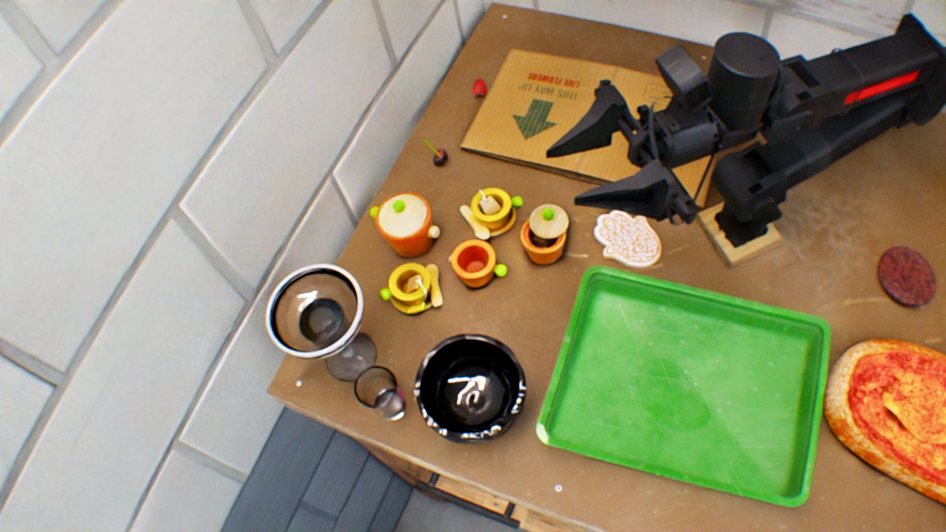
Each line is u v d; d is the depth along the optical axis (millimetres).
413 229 835
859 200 845
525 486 726
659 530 679
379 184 1001
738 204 720
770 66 531
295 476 1006
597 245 869
